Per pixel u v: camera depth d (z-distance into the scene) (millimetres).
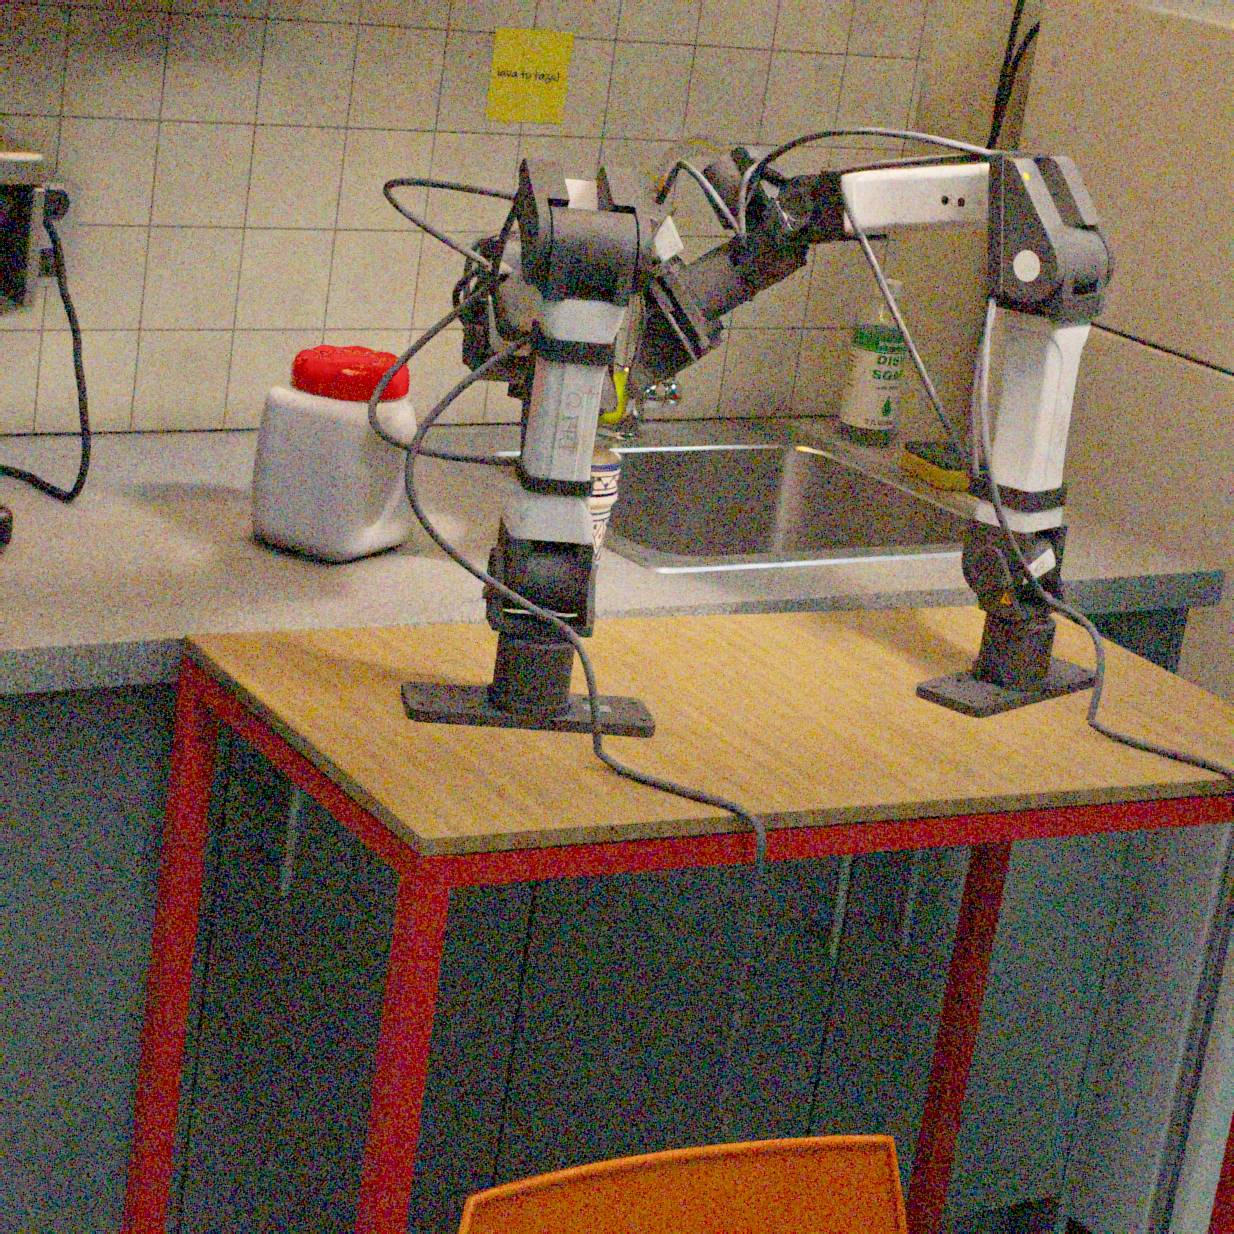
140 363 3195
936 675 2759
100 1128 2755
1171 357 3523
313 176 3240
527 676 2459
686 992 3104
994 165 2625
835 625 2866
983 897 3083
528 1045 3008
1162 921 3579
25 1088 2697
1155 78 3520
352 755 2354
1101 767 2574
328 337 3311
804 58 3551
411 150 3297
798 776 2448
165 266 3176
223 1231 2868
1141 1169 3628
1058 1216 3540
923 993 3298
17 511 2885
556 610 2479
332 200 3262
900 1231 2126
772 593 2970
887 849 2436
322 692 2485
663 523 3490
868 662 2768
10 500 2916
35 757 2599
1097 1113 3684
